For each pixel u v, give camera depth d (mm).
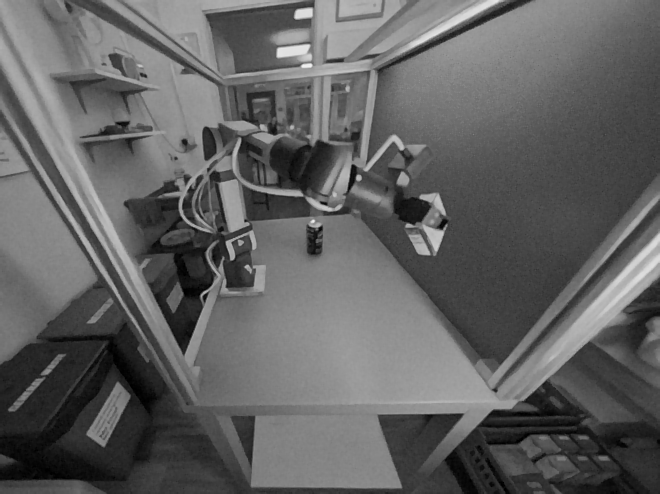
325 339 494
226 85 807
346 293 615
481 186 407
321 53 1649
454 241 480
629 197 235
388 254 762
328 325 526
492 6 343
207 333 536
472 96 414
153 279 1135
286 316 561
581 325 264
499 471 608
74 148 193
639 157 227
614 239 228
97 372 761
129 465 915
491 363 393
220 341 513
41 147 172
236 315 578
